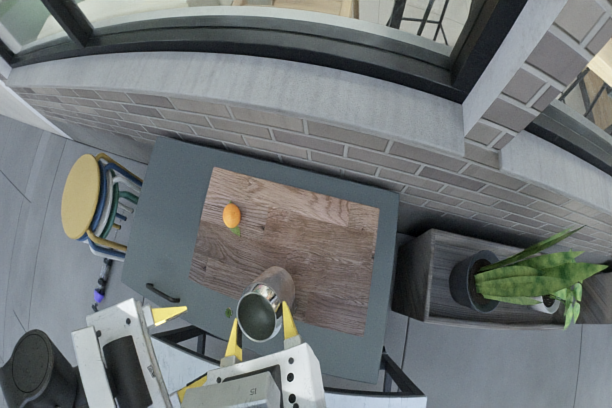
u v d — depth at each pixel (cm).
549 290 36.4
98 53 54.4
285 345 25.4
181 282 65.1
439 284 82.8
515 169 42.6
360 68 47.1
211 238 68.5
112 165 81.5
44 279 110.1
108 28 53.1
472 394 97.4
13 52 61.2
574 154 43.7
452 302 80.8
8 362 7.7
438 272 83.9
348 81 47.7
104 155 79.8
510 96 31.9
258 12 54.0
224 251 67.5
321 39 46.9
